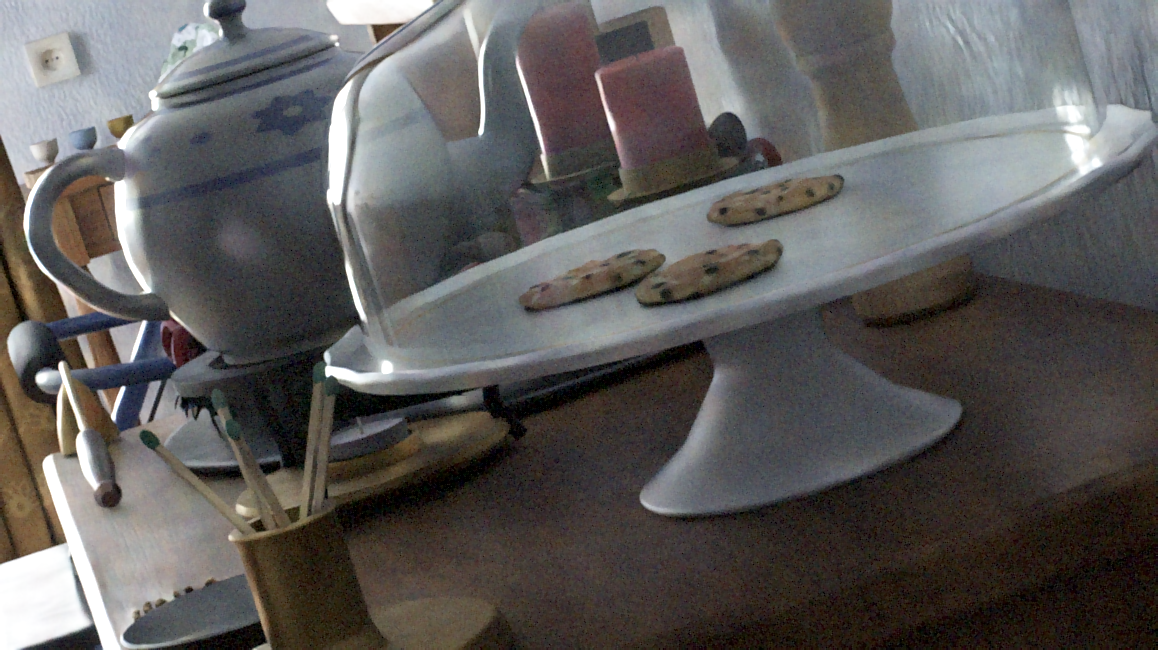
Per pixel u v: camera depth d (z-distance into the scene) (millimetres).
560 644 933
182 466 932
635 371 1356
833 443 1037
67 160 1205
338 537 939
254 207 1170
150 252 1197
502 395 1361
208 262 1181
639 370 1355
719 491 1040
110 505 1407
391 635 957
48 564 2603
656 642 908
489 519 1141
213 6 1219
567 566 1030
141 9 5282
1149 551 954
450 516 1168
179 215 1181
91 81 5274
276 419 1295
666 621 923
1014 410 1060
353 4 1975
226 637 1025
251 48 1202
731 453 1051
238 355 1219
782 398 1051
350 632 936
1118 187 1207
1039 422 1032
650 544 1026
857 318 1322
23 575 2588
